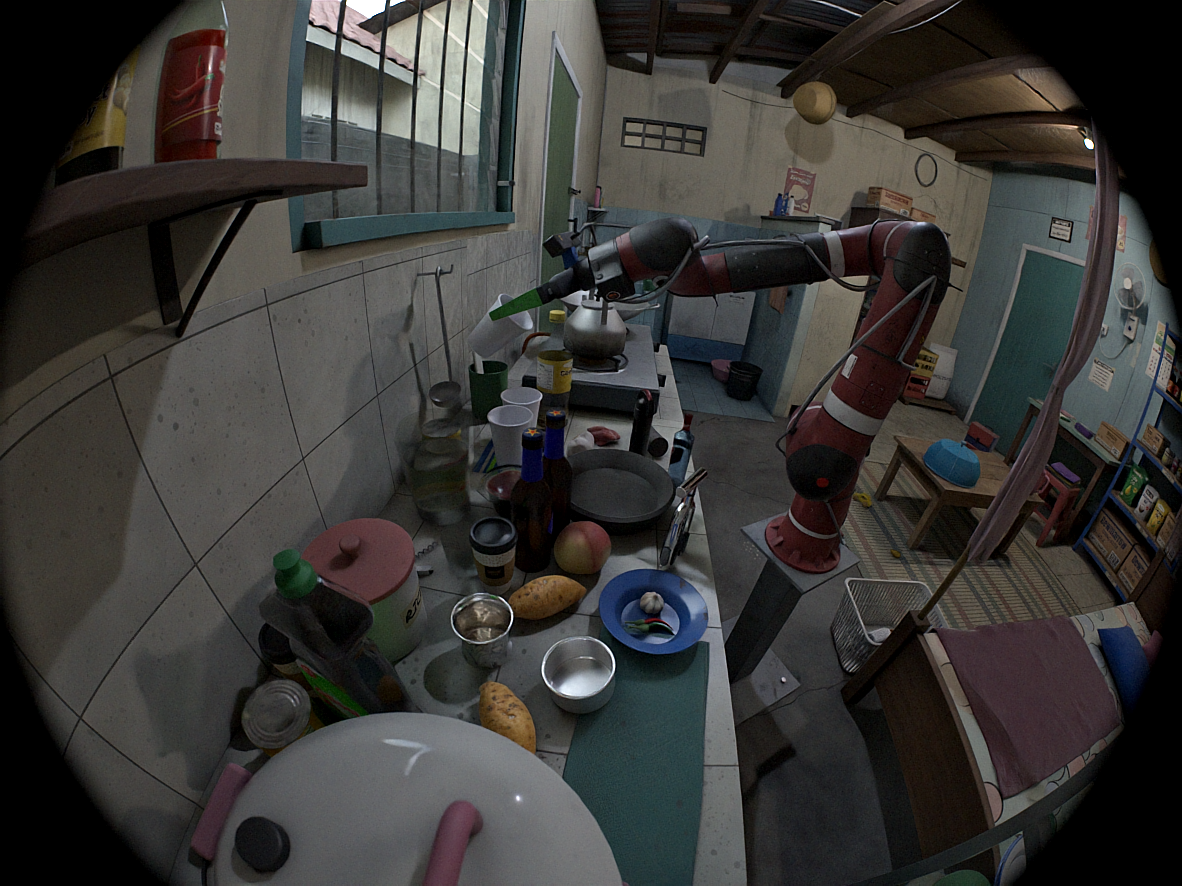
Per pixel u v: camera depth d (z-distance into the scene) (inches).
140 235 7.84
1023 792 18.50
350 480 23.37
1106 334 66.97
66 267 5.36
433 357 33.28
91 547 7.36
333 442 21.25
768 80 112.78
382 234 21.49
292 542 18.22
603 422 41.58
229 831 5.06
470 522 27.70
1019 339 109.95
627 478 32.10
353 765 7.26
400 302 26.32
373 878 5.08
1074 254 75.67
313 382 18.81
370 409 24.80
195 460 11.96
